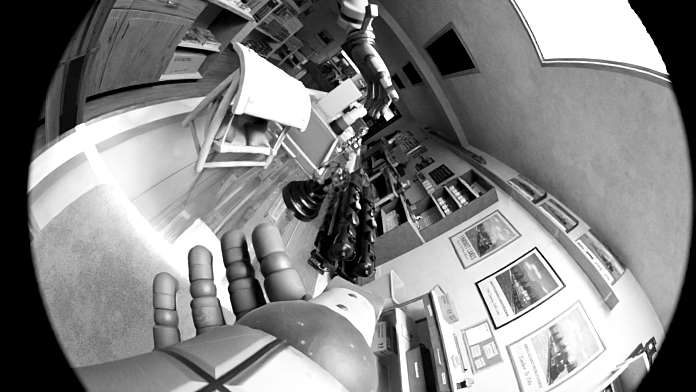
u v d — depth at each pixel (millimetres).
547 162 1490
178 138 305
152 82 750
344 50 6446
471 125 3067
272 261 69
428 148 4974
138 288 89
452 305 1391
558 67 697
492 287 1525
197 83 1348
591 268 786
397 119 8421
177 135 292
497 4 758
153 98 828
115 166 150
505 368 894
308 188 372
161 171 329
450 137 4635
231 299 64
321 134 767
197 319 52
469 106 2667
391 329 1624
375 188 4216
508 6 685
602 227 856
